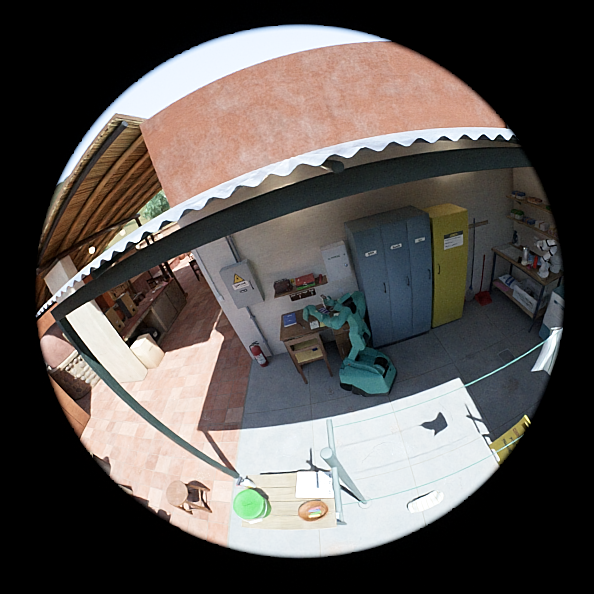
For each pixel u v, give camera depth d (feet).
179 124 6.444
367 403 8.157
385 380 7.840
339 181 1.974
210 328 16.791
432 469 5.071
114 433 9.471
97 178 7.480
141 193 15.126
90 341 11.619
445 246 7.781
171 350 15.789
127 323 15.198
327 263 9.056
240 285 9.524
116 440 8.978
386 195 8.135
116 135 5.431
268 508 3.741
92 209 9.921
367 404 8.120
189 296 24.168
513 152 1.632
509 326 8.038
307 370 10.643
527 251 6.778
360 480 5.680
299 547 4.058
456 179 7.615
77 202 7.573
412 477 5.132
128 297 15.931
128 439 9.012
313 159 2.169
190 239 2.217
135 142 7.191
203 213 8.346
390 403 7.793
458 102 5.825
